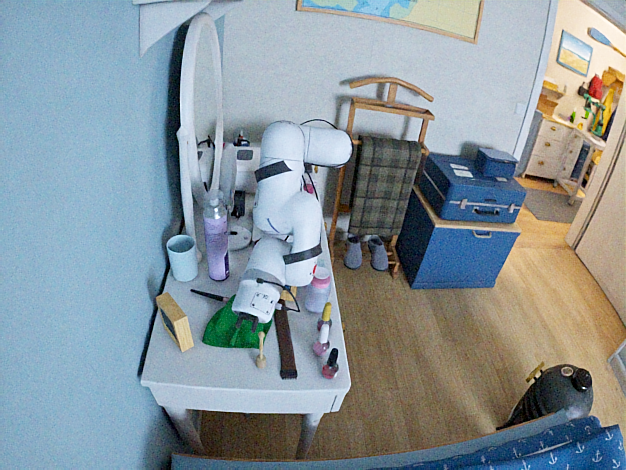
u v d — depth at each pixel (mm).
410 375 1549
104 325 507
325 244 1026
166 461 769
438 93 1734
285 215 620
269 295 629
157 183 793
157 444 719
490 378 1535
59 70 309
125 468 501
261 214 637
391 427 1332
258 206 639
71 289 402
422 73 1663
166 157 849
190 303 804
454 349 1680
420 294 1983
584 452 605
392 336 1731
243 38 1510
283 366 695
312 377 686
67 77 332
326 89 1710
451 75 1666
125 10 442
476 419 1353
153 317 786
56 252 362
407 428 1328
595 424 727
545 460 631
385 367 1580
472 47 1556
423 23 1475
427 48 1573
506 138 1906
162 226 859
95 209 474
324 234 1063
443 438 1285
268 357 714
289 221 621
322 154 695
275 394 661
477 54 1580
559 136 3234
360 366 1577
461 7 1404
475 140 1916
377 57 1608
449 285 2018
